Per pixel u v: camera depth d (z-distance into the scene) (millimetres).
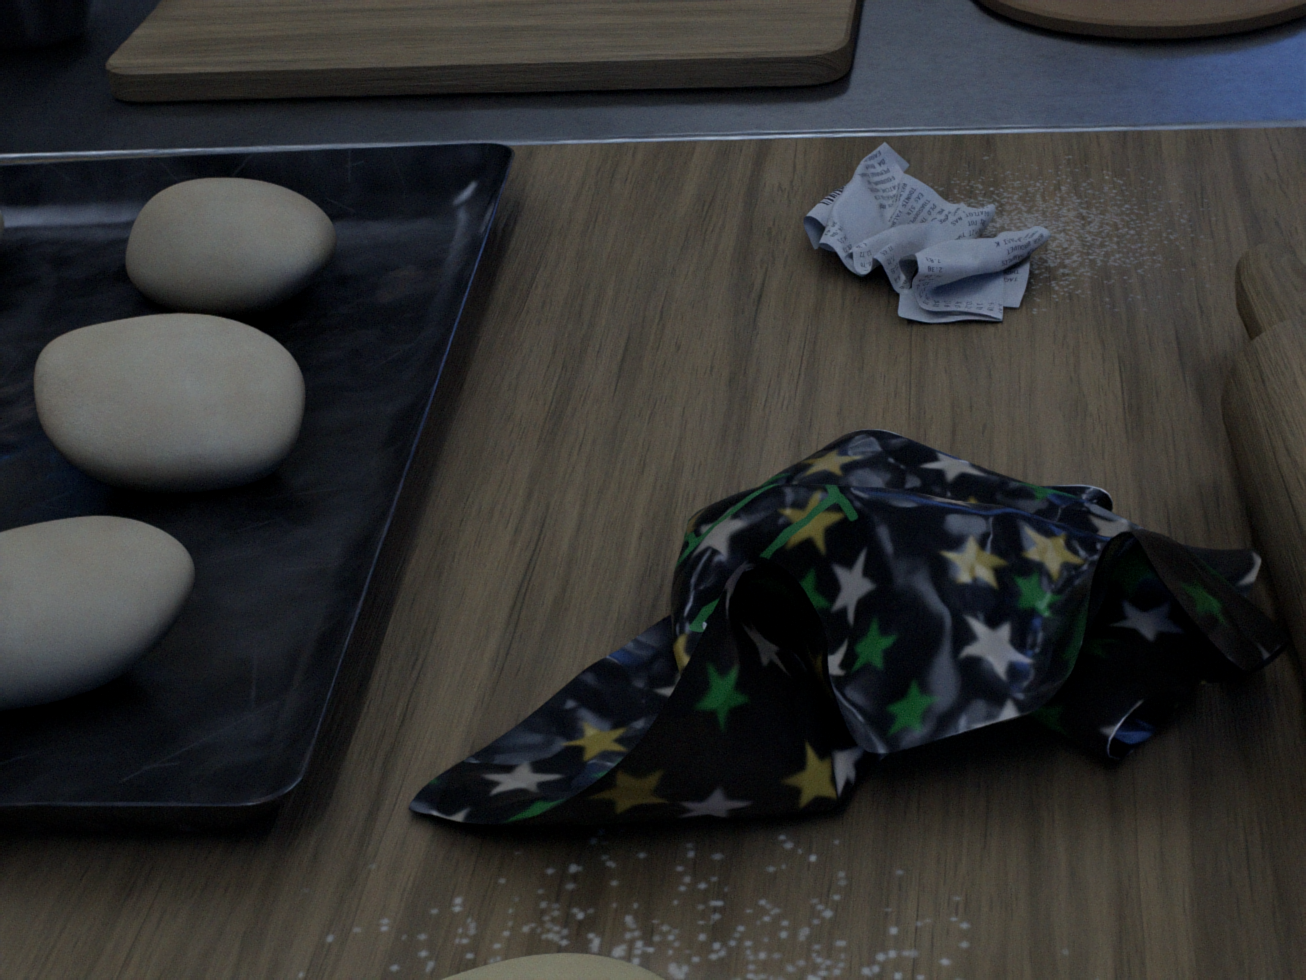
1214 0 1106
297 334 889
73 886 624
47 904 618
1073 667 631
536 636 709
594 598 725
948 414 806
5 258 972
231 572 746
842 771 625
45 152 1083
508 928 597
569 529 761
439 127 1069
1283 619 686
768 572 613
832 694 612
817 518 673
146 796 649
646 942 588
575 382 847
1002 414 803
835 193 932
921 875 602
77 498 795
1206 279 878
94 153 1078
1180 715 651
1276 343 716
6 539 690
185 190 909
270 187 911
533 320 892
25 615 663
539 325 888
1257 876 591
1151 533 619
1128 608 657
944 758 643
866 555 658
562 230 961
